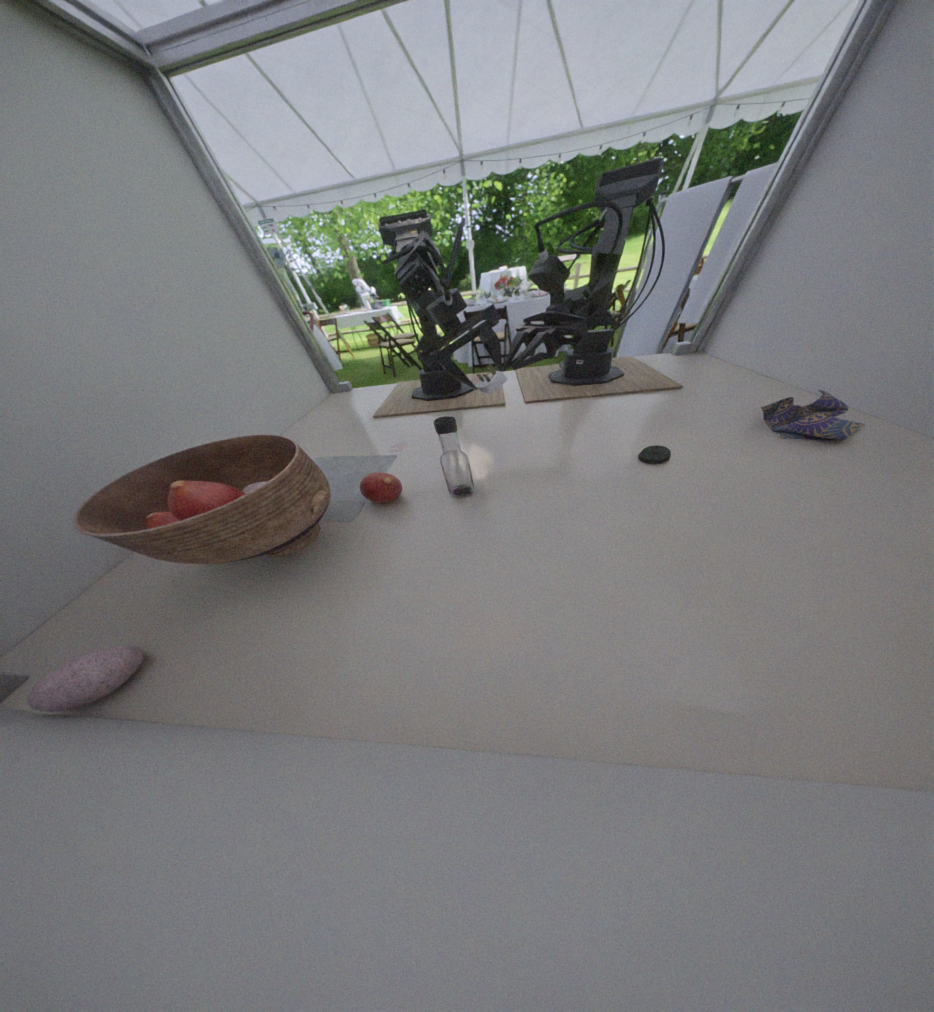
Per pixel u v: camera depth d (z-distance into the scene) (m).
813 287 0.588
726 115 3.383
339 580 0.374
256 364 0.757
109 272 0.473
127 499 0.345
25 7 0.400
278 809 0.103
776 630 0.261
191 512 0.277
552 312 0.459
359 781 0.138
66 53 0.439
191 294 0.602
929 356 0.438
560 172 18.268
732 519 0.368
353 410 0.909
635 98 3.185
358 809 0.107
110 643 0.344
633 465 0.486
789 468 0.429
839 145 0.531
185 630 0.345
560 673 0.257
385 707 0.254
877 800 0.154
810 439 0.476
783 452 0.461
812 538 0.331
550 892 0.068
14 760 0.140
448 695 0.255
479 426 0.691
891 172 0.466
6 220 0.374
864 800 0.153
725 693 0.230
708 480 0.432
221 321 0.666
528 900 0.065
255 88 2.689
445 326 0.434
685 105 3.309
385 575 0.371
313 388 0.992
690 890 0.072
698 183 20.188
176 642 0.333
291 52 2.455
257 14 0.485
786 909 0.067
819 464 0.427
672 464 0.474
